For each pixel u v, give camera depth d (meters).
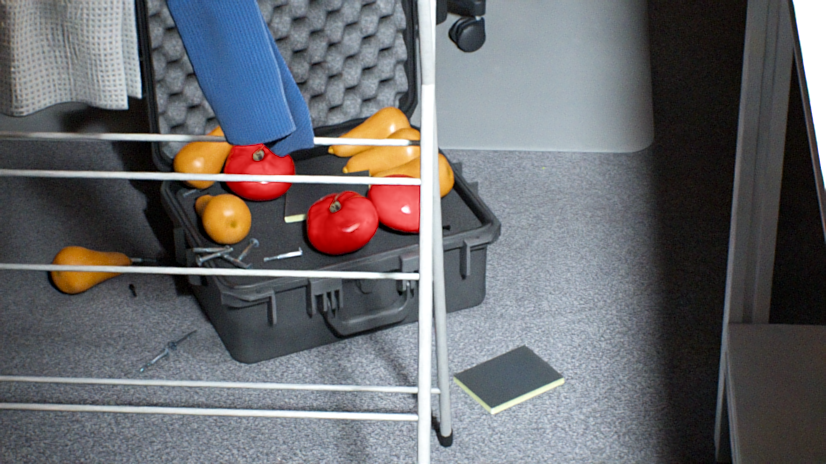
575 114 3.526
